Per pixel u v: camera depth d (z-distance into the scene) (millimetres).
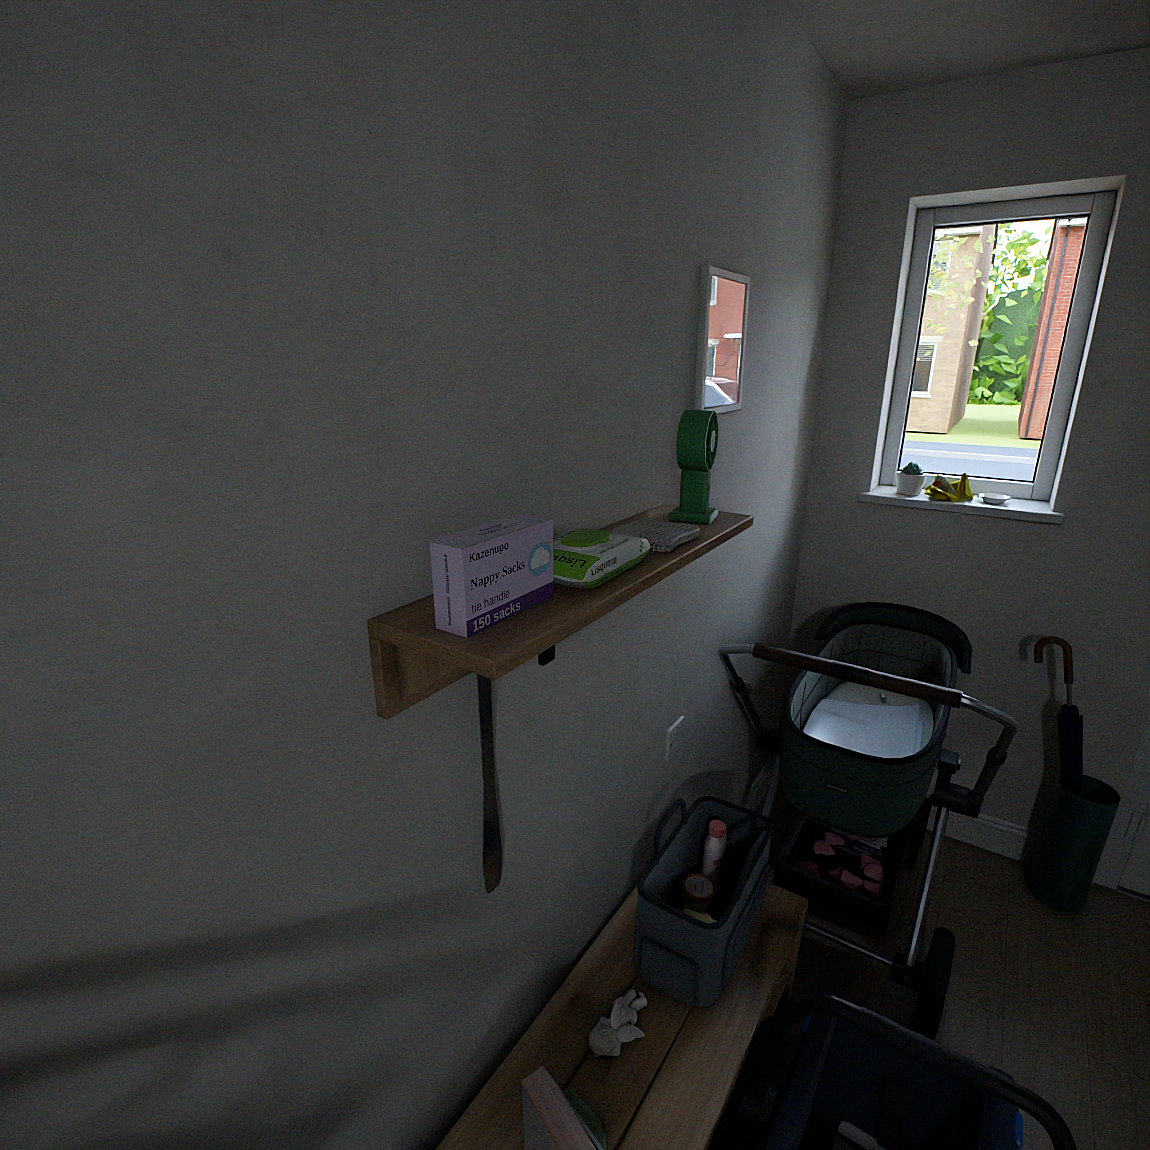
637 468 1133
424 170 640
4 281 390
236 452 535
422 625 667
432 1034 921
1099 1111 1352
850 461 2079
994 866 2059
